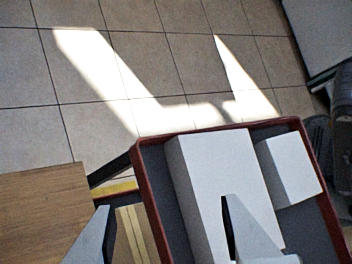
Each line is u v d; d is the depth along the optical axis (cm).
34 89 167.3
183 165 83.5
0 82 160.6
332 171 205.1
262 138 105.0
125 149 181.4
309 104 263.3
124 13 204.4
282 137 100.3
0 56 163.8
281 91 252.1
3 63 163.6
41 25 177.7
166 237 81.6
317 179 102.5
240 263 17.3
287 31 274.6
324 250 104.7
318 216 107.4
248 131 103.0
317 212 107.7
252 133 103.6
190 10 230.5
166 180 85.6
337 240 106.5
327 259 104.3
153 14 214.6
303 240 101.8
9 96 160.9
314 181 101.7
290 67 264.4
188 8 230.1
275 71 254.9
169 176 86.3
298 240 100.9
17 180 67.8
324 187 107.5
